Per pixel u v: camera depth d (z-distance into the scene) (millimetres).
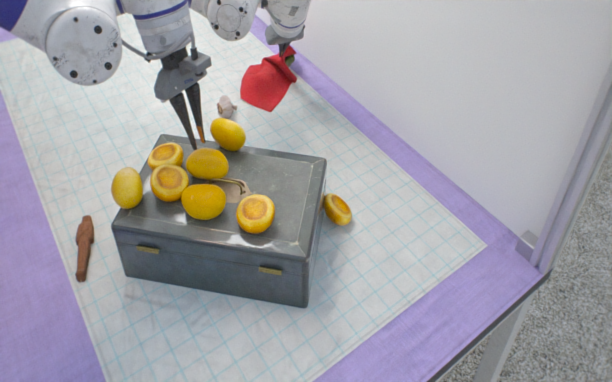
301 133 1371
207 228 931
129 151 1287
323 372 887
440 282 1037
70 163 1246
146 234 926
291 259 899
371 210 1174
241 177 1025
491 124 1099
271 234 926
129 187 925
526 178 1066
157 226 932
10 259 1033
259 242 914
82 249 1033
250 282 957
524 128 1031
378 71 1368
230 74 1568
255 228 901
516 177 1087
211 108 1436
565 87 928
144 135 1336
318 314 970
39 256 1041
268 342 924
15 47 1629
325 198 1116
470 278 1048
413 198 1209
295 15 1186
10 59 1576
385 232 1128
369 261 1067
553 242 1012
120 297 978
